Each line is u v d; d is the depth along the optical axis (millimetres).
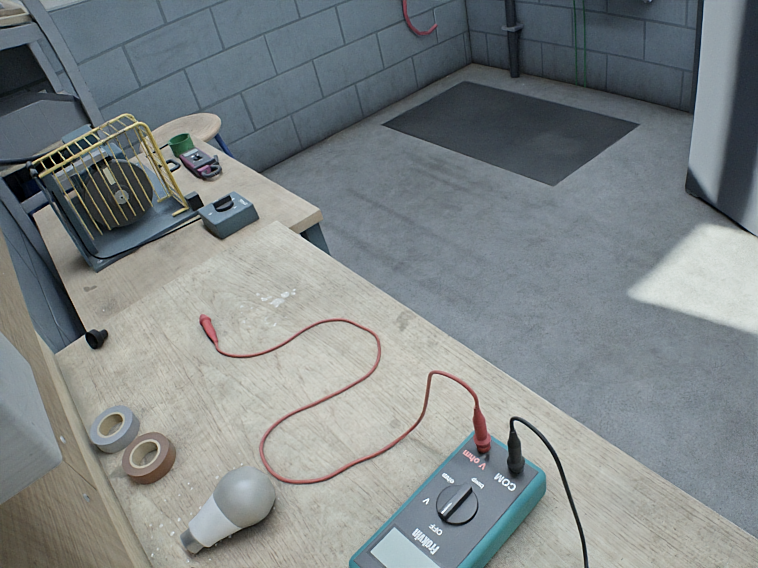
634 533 489
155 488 611
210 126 2027
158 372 754
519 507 491
